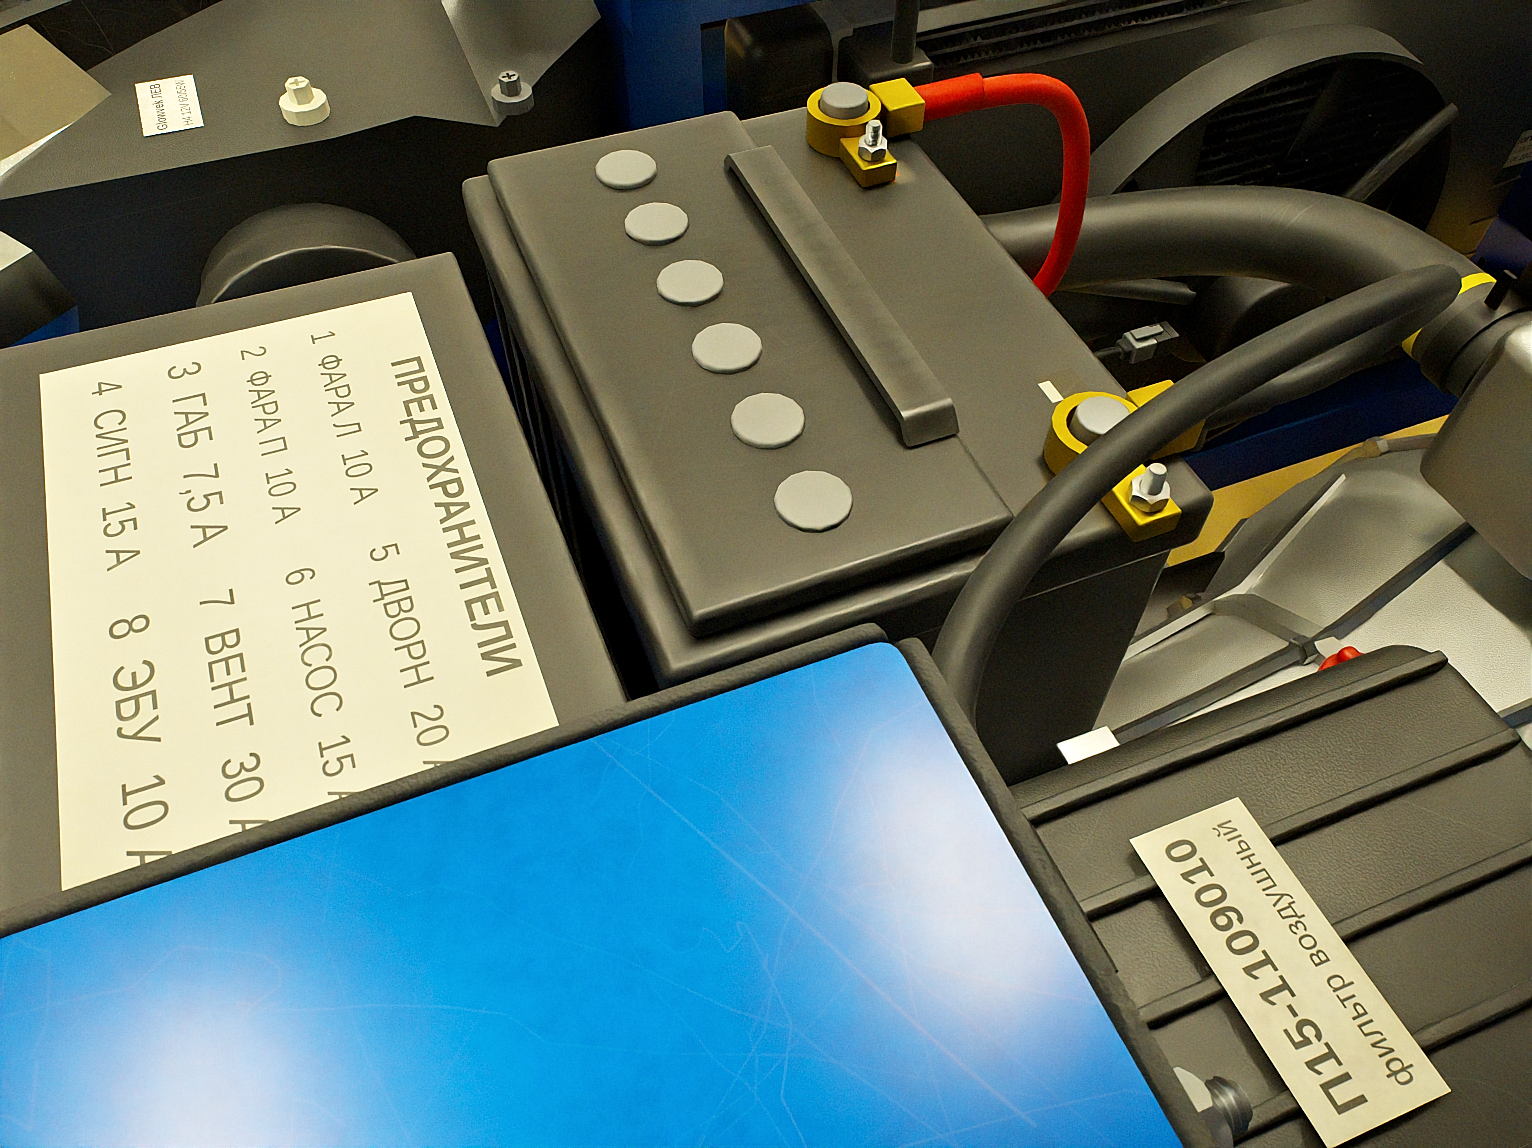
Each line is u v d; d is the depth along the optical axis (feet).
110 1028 0.491
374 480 0.992
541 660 0.883
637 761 0.568
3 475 0.992
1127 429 0.789
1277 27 2.232
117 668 0.875
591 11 1.889
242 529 0.958
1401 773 0.941
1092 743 1.177
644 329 1.218
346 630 0.897
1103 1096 0.477
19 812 0.805
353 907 0.522
